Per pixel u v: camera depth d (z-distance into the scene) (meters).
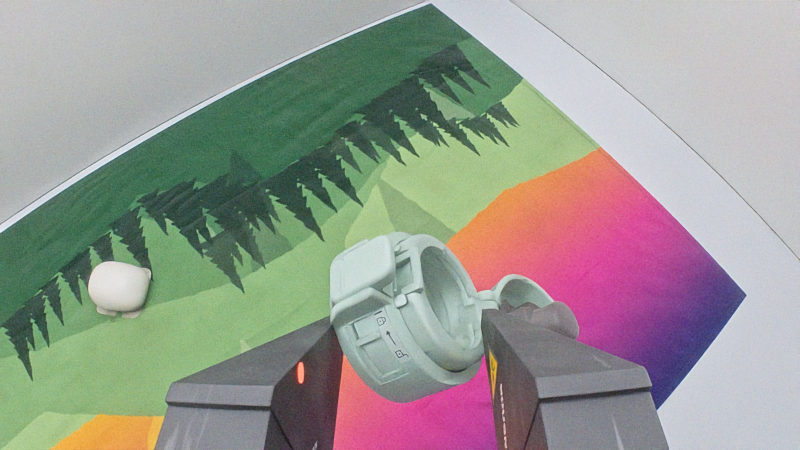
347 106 0.676
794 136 0.509
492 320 0.159
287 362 0.116
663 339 0.521
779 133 0.527
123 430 0.448
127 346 0.494
